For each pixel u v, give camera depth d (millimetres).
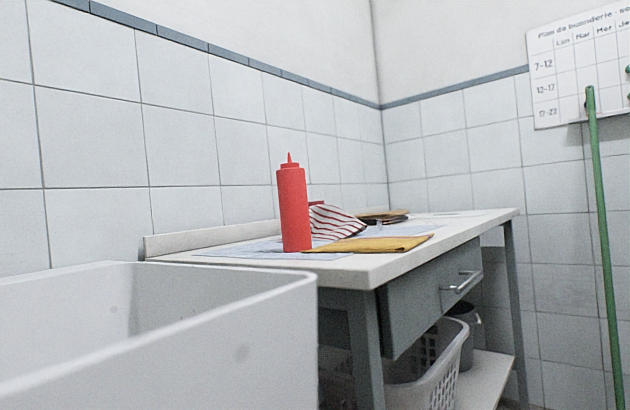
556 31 1325
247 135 1077
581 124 1303
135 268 637
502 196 1480
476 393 1159
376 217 1104
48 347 542
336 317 554
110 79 773
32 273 608
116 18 789
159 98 860
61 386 184
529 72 1394
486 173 1513
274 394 308
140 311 627
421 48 1656
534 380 1447
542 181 1388
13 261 622
